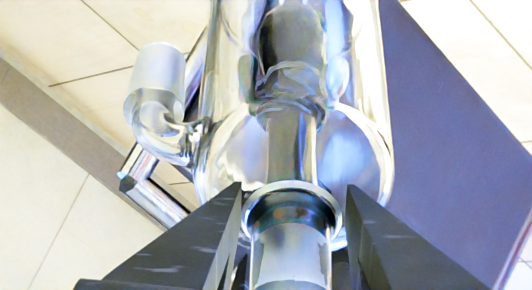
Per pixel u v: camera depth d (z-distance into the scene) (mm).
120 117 2819
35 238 2776
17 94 2784
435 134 988
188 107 845
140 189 821
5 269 2718
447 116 996
